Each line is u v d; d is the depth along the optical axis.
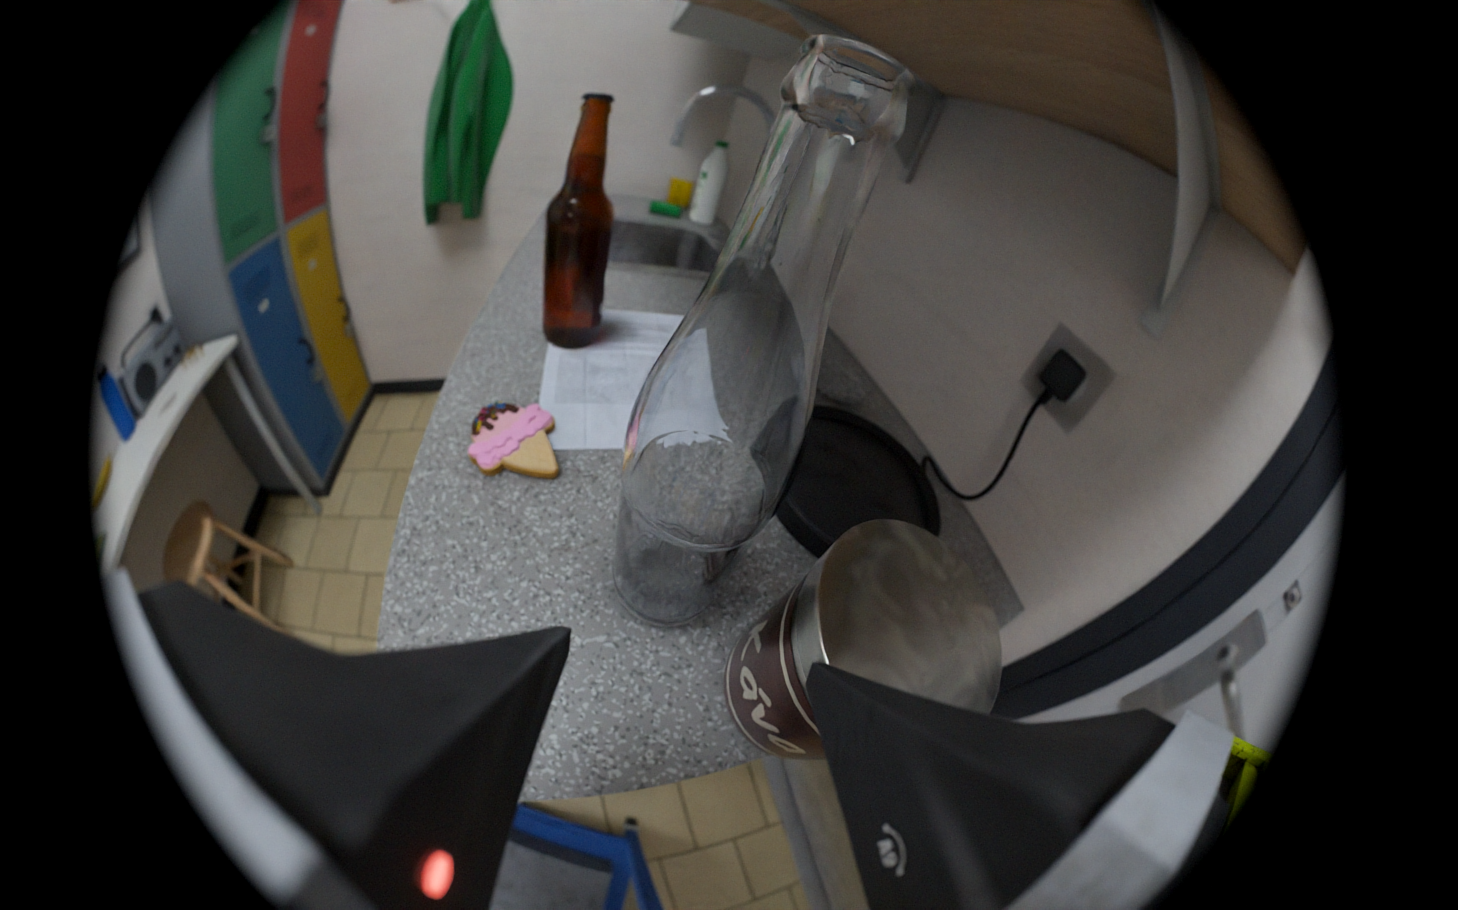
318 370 0.767
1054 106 0.138
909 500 0.308
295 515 0.771
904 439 0.407
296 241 0.506
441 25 0.359
